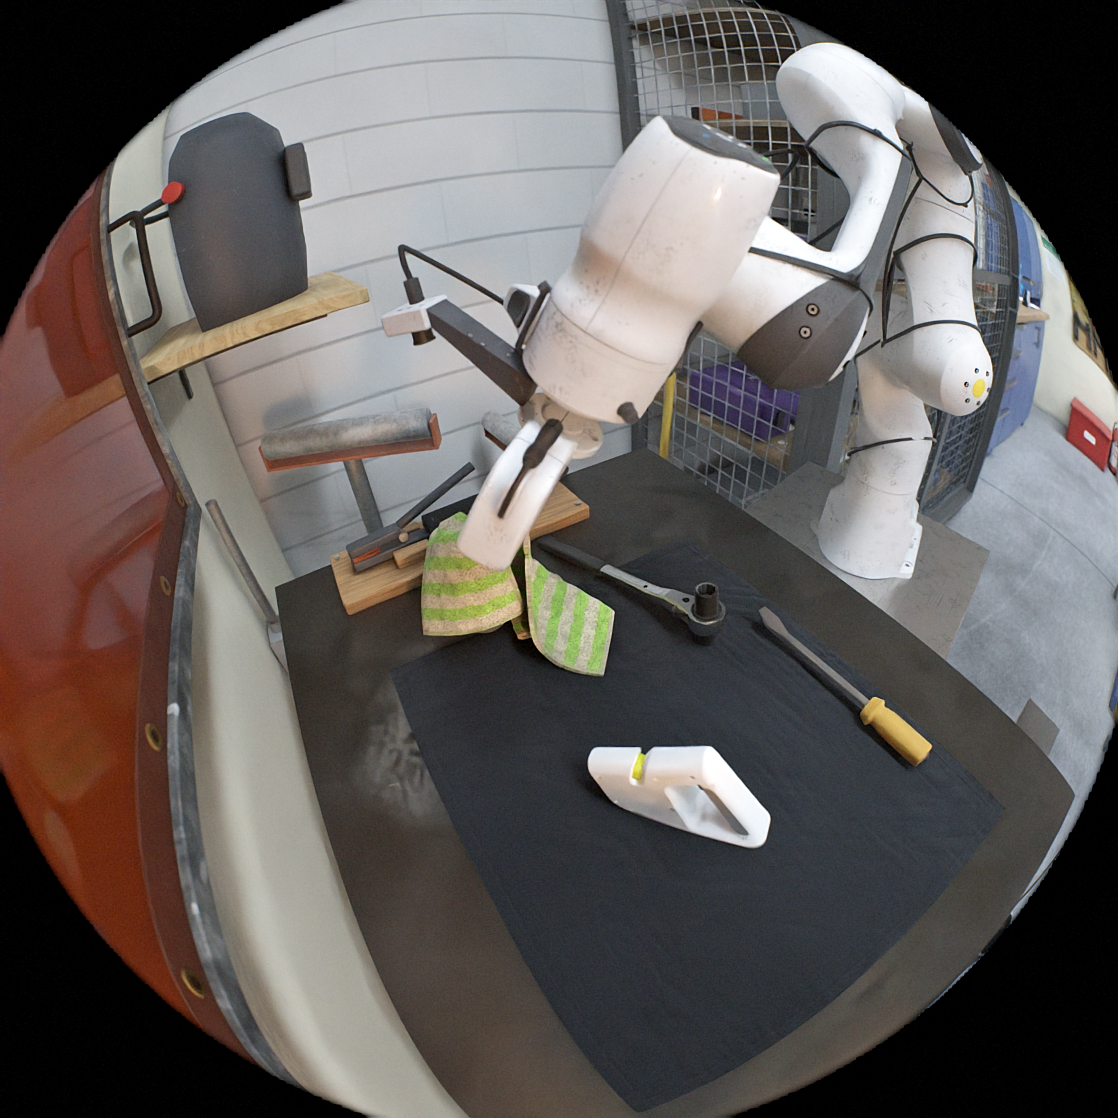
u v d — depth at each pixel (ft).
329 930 1.342
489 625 1.513
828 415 3.164
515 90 2.981
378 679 1.558
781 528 2.613
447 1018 0.801
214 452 2.729
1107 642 3.865
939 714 1.231
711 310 1.002
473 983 0.870
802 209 4.668
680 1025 0.751
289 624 1.776
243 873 1.037
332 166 2.785
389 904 1.018
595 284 0.829
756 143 3.766
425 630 1.590
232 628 1.966
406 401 4.100
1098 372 6.473
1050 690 3.781
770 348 0.965
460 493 4.850
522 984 0.866
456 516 1.535
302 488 4.031
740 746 1.270
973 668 4.291
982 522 6.073
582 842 1.119
